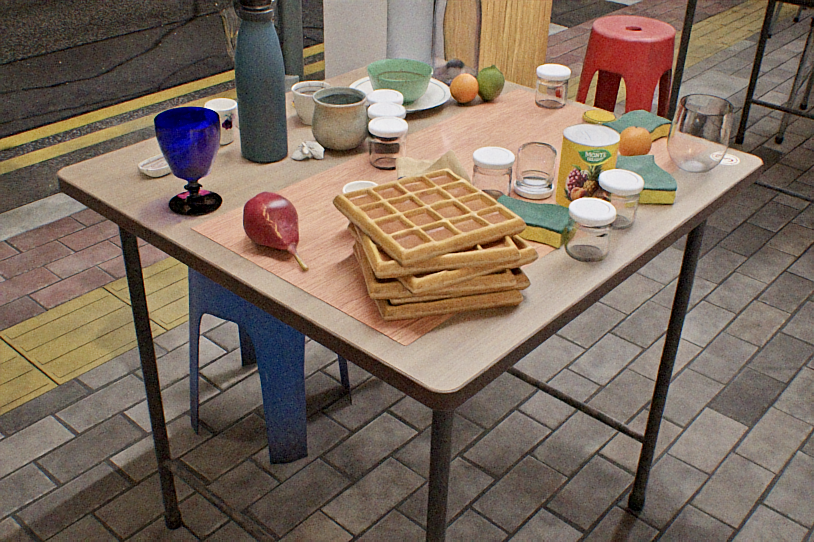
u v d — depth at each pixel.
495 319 1.017
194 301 1.774
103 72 3.837
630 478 1.860
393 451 1.914
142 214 1.208
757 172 1.391
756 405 2.067
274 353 1.748
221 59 4.017
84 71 3.842
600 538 1.720
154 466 1.856
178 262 2.540
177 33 4.325
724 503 1.806
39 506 1.756
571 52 4.239
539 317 1.022
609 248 1.160
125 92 3.644
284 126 1.343
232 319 1.717
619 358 2.208
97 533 1.700
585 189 1.218
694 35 4.512
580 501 1.801
